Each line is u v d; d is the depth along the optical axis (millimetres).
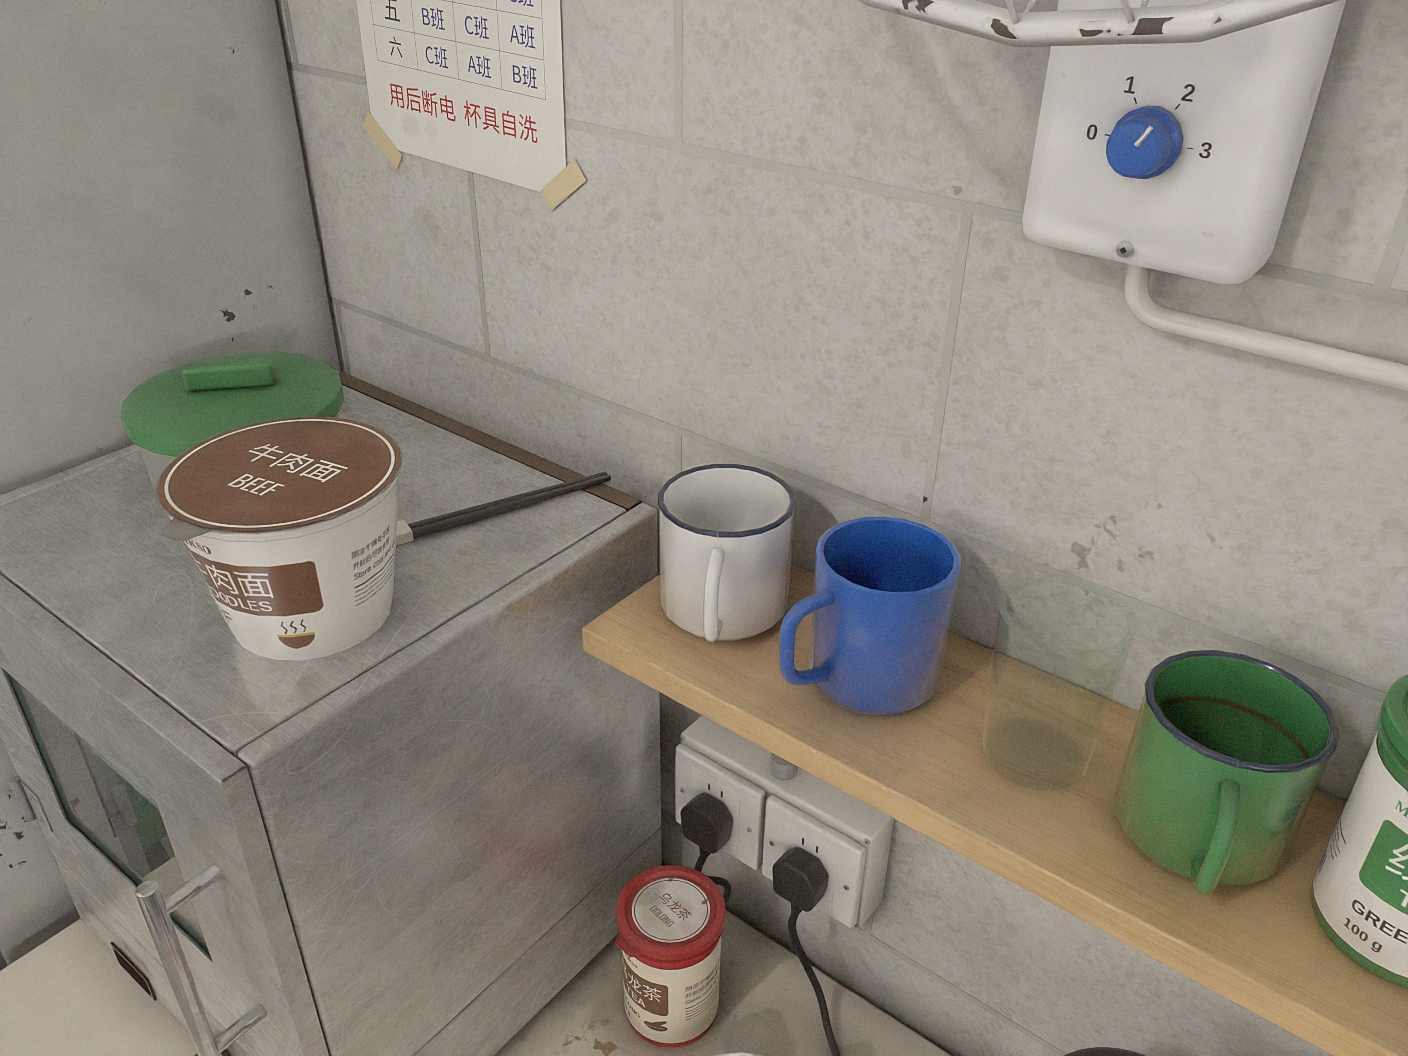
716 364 763
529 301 856
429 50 806
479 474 838
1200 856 543
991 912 821
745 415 766
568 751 816
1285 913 544
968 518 686
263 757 589
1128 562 631
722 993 946
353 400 941
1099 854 574
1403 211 478
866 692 646
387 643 667
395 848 699
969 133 584
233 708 618
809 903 842
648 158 724
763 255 700
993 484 665
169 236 883
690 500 741
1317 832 588
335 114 908
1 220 785
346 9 846
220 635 672
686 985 861
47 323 833
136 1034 910
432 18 791
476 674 703
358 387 962
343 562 621
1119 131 476
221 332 947
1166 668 569
